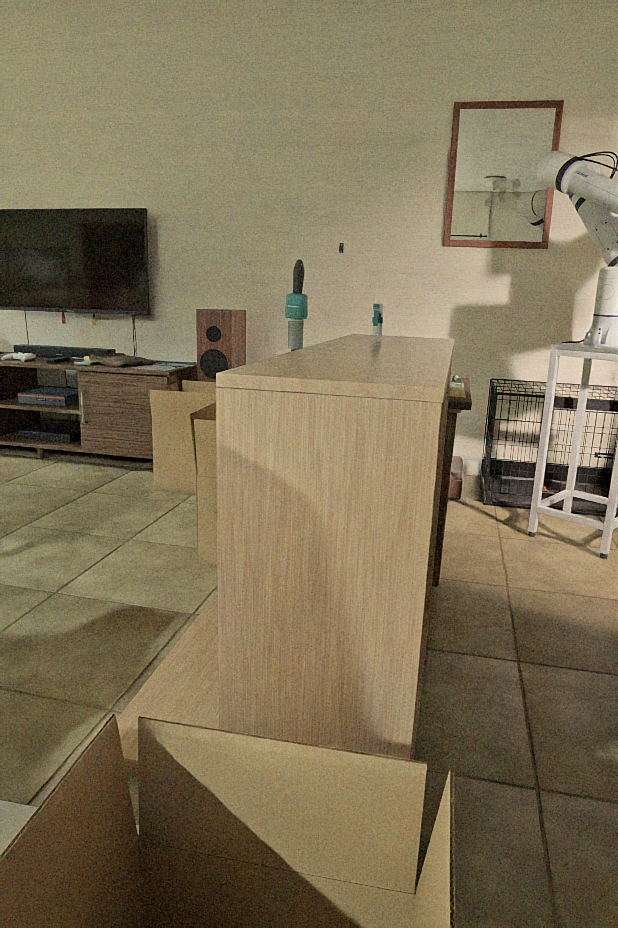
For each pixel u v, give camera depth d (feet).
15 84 11.063
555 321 10.076
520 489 10.106
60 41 10.702
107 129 10.902
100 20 10.469
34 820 1.654
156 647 5.298
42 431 11.129
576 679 5.048
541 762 4.107
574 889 3.191
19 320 12.195
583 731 4.423
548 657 5.357
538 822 3.619
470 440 10.843
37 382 12.203
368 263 10.497
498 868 3.308
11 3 10.723
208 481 6.727
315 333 10.981
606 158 9.351
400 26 9.520
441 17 9.368
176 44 10.301
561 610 6.198
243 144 10.465
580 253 9.752
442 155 9.843
